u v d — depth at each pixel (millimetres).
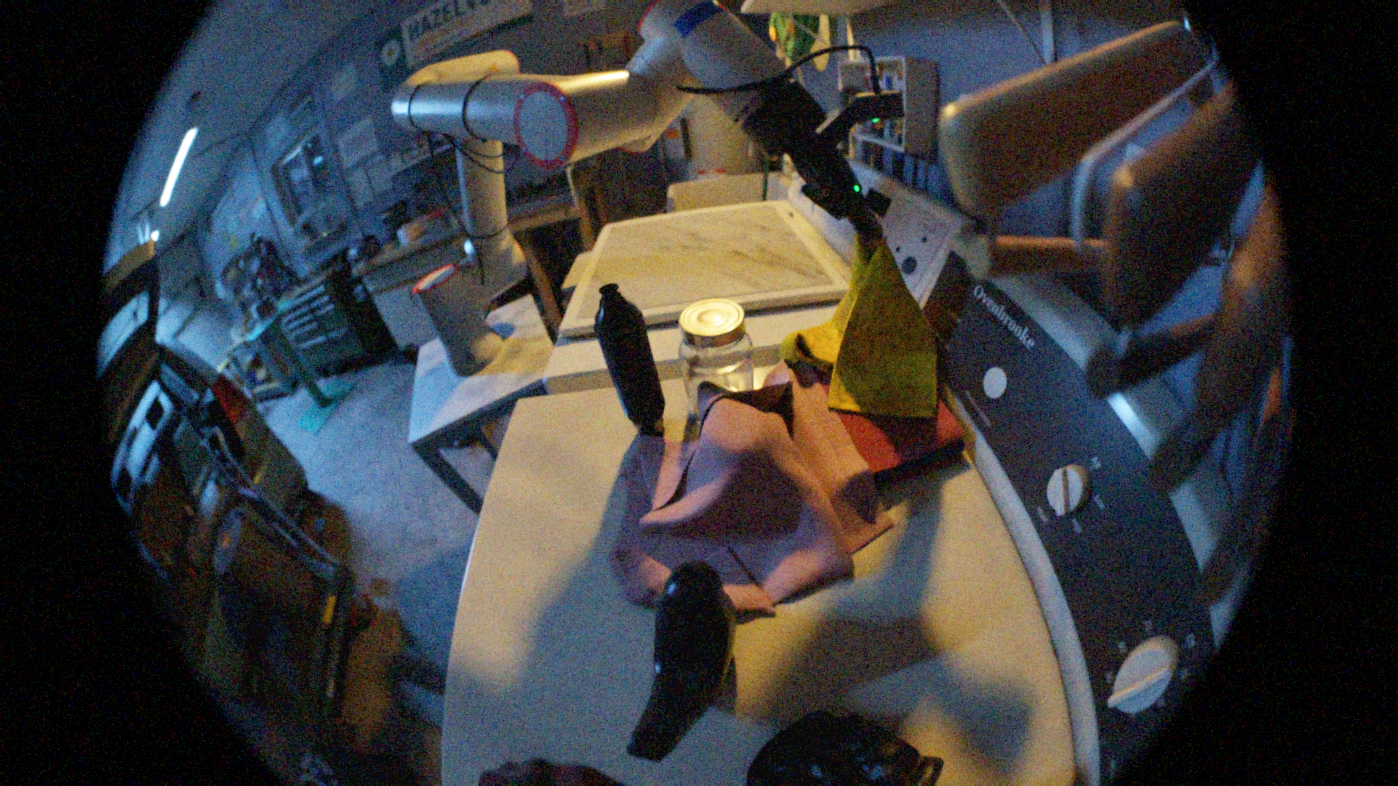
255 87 686
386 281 1799
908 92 512
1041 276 284
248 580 375
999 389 294
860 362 395
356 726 426
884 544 281
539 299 2300
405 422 1823
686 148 1613
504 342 802
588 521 340
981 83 383
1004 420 285
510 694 198
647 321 586
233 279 1644
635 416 382
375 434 1759
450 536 1234
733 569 285
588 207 2281
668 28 249
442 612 960
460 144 483
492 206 624
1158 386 140
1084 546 159
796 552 281
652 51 272
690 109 1497
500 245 697
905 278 512
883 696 176
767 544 292
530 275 2543
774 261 673
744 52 252
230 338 2235
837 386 391
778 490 295
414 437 585
